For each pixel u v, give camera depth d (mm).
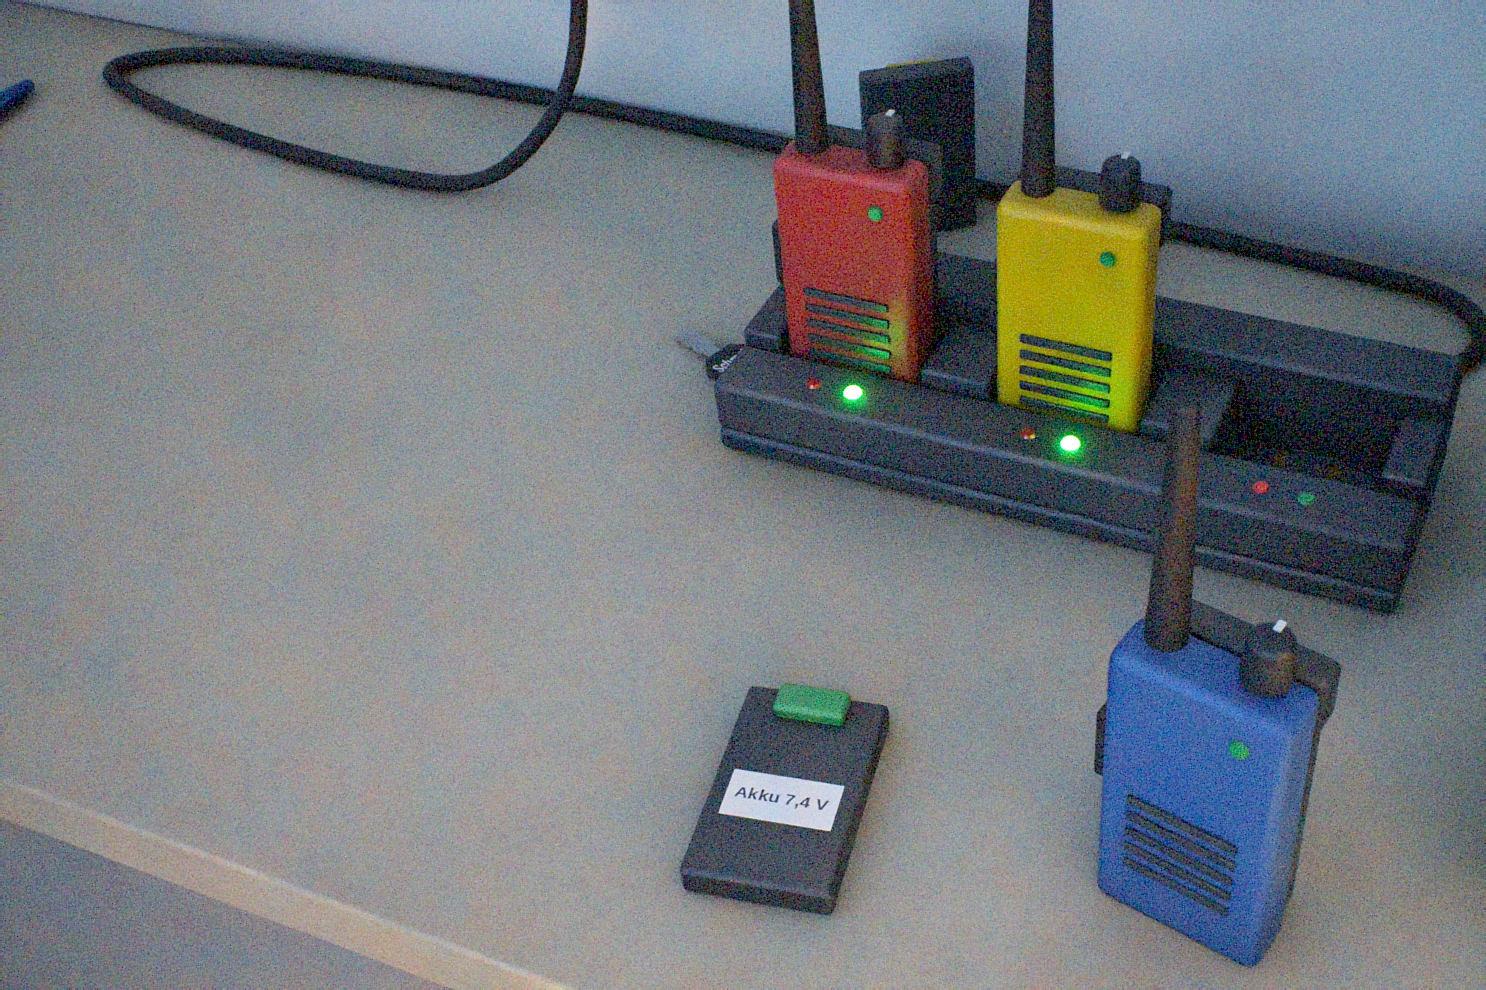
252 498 722
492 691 640
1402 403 658
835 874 563
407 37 948
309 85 959
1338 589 641
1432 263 791
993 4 797
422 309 808
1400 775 592
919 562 675
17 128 943
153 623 674
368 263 836
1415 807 582
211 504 720
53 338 807
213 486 728
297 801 609
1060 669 633
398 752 622
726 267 819
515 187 876
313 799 609
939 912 563
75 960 820
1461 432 711
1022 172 632
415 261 835
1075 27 788
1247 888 517
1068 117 818
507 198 870
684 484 714
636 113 908
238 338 800
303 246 849
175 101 955
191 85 966
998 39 807
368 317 806
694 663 644
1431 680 620
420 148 907
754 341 719
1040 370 670
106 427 759
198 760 624
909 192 646
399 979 692
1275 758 478
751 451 719
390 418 753
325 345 792
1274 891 521
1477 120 741
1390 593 635
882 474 697
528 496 714
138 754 627
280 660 656
